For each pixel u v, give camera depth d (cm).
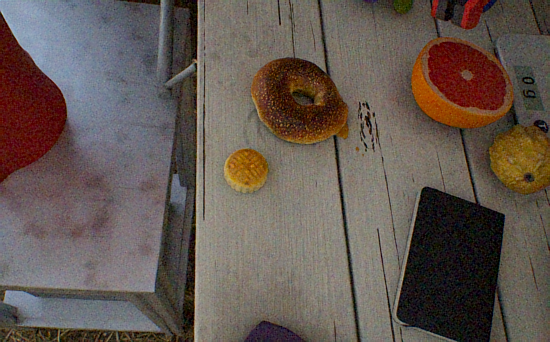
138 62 61.5
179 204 117.9
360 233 46.8
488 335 43.5
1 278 49.0
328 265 45.0
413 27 58.5
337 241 46.1
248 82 51.7
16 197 52.5
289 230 45.8
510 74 55.3
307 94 51.0
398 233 47.5
